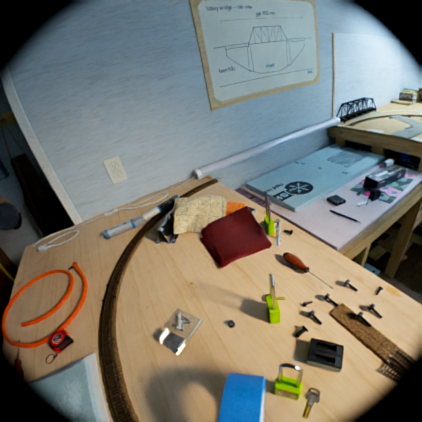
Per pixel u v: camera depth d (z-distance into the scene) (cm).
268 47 105.4
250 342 42.2
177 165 109.7
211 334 45.1
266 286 52.4
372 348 35.4
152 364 41.7
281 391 31.6
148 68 85.8
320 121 145.6
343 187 110.1
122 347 45.7
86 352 45.7
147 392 37.3
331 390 32.0
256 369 37.7
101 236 84.9
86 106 81.0
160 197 103.2
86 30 69.7
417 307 39.0
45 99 73.1
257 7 93.8
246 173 133.1
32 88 69.4
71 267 71.3
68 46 69.4
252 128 122.0
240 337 43.4
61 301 58.5
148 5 75.2
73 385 37.4
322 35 117.8
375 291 44.8
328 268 52.9
